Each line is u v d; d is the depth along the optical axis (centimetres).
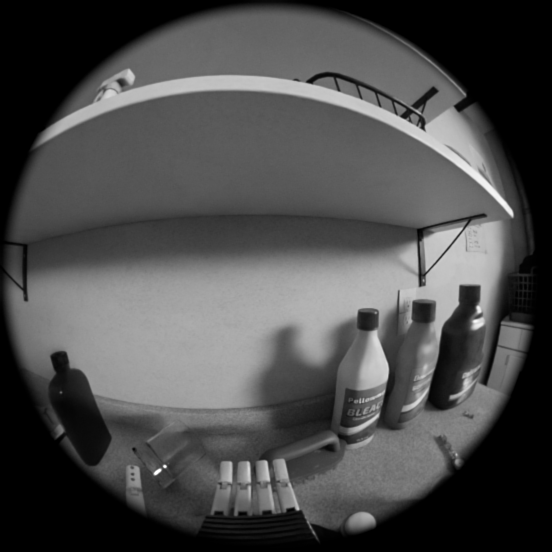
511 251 62.3
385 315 35.9
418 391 23.1
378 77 22.7
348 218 33.2
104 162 10.1
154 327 28.3
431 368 23.1
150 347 28.1
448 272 40.8
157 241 28.4
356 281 34.5
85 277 25.5
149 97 6.1
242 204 25.6
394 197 21.1
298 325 32.5
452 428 17.1
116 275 27.0
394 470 14.8
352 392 22.0
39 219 13.9
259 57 21.5
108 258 26.6
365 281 34.8
